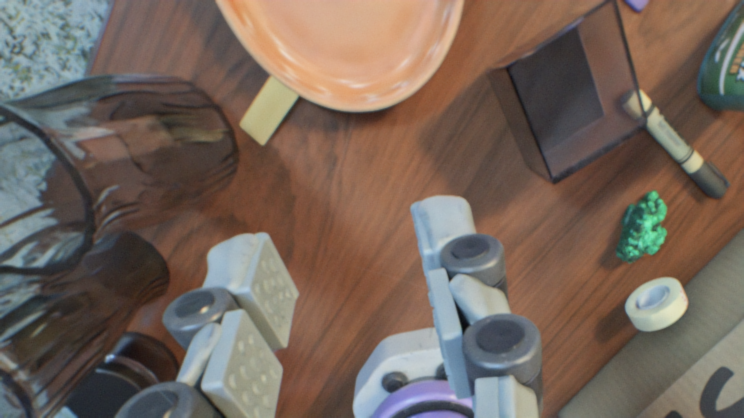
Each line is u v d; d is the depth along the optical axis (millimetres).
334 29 316
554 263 448
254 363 86
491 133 376
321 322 440
